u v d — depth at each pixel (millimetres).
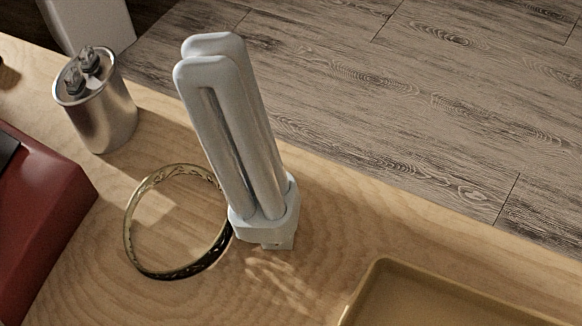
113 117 399
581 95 1556
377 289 373
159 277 374
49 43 1663
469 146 1481
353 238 391
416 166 1454
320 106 1528
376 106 1529
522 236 1380
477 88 1558
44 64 463
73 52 1472
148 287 374
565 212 1408
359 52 1608
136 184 407
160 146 421
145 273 375
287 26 1652
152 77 1576
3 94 450
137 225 393
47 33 1686
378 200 403
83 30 1453
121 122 408
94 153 417
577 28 1661
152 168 413
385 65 1588
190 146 421
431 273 360
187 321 365
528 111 1530
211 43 258
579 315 372
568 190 1434
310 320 367
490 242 392
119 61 1608
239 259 384
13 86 453
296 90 1550
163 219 395
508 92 1555
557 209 1411
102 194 403
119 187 406
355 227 395
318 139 1484
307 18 1665
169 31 1655
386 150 1472
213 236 390
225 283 376
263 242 362
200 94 264
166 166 394
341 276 380
